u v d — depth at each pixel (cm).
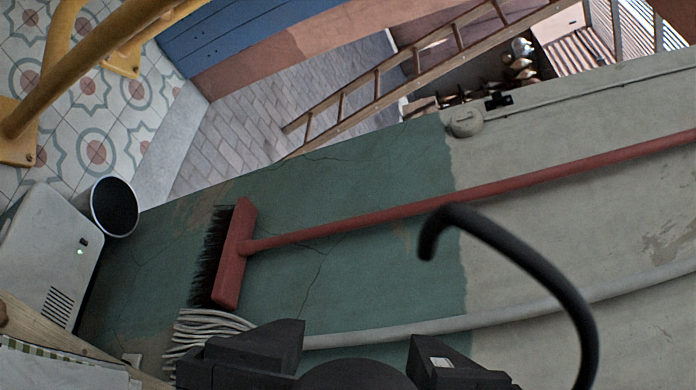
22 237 75.3
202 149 199.9
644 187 59.0
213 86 204.3
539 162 72.8
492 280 63.1
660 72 69.9
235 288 83.3
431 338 23.7
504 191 68.5
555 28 613.1
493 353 55.6
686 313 43.8
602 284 49.5
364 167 93.2
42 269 78.9
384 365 14.6
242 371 15.2
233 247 86.4
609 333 48.7
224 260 84.4
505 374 16.5
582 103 76.3
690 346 40.8
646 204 57.1
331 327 70.8
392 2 166.7
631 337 46.6
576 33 579.1
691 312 43.4
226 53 184.2
